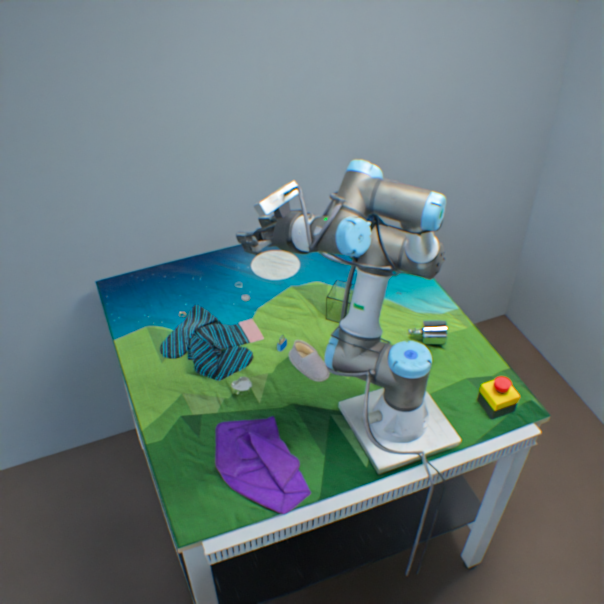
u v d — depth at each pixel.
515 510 2.202
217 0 1.533
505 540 2.124
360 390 1.589
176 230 1.966
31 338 2.020
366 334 1.360
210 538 1.324
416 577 2.046
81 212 1.800
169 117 1.709
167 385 1.610
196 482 1.416
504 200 2.403
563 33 1.964
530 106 2.134
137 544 2.144
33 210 1.736
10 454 2.316
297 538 1.885
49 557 2.108
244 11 1.578
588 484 2.263
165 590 2.031
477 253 2.548
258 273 1.904
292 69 1.743
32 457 2.369
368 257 1.301
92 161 1.710
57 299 1.963
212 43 1.609
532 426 1.506
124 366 1.657
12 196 1.683
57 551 2.124
